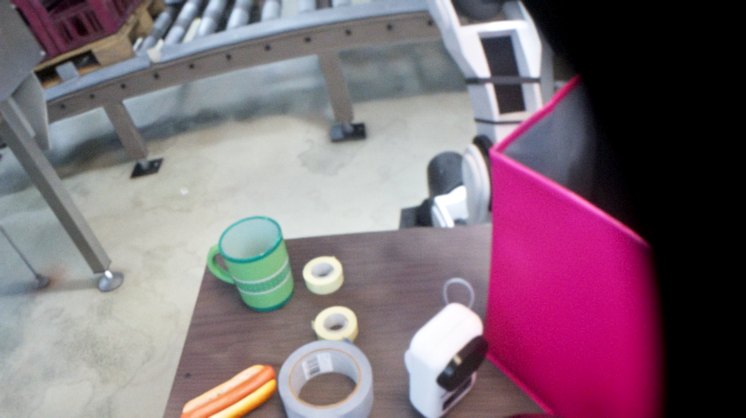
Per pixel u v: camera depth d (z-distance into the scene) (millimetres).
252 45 1700
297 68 2385
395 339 596
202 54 1805
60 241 2399
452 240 626
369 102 1932
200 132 2410
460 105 1647
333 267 688
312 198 1757
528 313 396
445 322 442
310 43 1601
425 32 1357
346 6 1497
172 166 2333
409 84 1877
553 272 335
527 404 457
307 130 2015
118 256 2107
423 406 500
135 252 2068
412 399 518
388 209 1548
